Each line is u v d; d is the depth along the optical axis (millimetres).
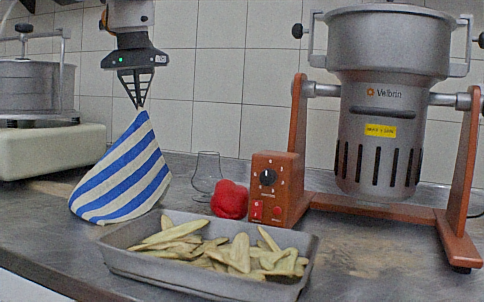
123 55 684
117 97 1188
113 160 696
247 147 1037
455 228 584
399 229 701
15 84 848
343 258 558
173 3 1071
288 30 954
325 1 908
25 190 806
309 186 964
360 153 601
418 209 738
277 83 983
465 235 584
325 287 464
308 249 532
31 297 390
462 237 571
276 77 982
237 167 1035
